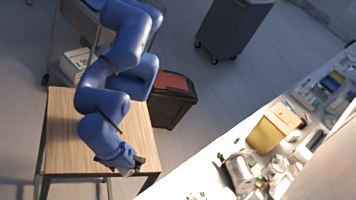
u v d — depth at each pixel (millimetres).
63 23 3129
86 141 685
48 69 2388
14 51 2594
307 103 2092
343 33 6678
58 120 1248
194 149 2657
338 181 336
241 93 3580
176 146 2596
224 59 3976
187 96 2368
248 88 3721
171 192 1202
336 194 302
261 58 4443
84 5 1855
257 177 1396
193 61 3637
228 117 3164
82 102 731
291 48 5181
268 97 3766
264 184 1380
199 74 3497
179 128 2760
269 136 1483
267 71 4236
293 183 583
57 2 1998
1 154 1946
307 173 549
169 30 3915
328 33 6650
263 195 1388
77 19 1967
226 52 3653
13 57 2543
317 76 2556
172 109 2476
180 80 2426
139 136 1363
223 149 1489
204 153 1419
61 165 1119
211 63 3773
